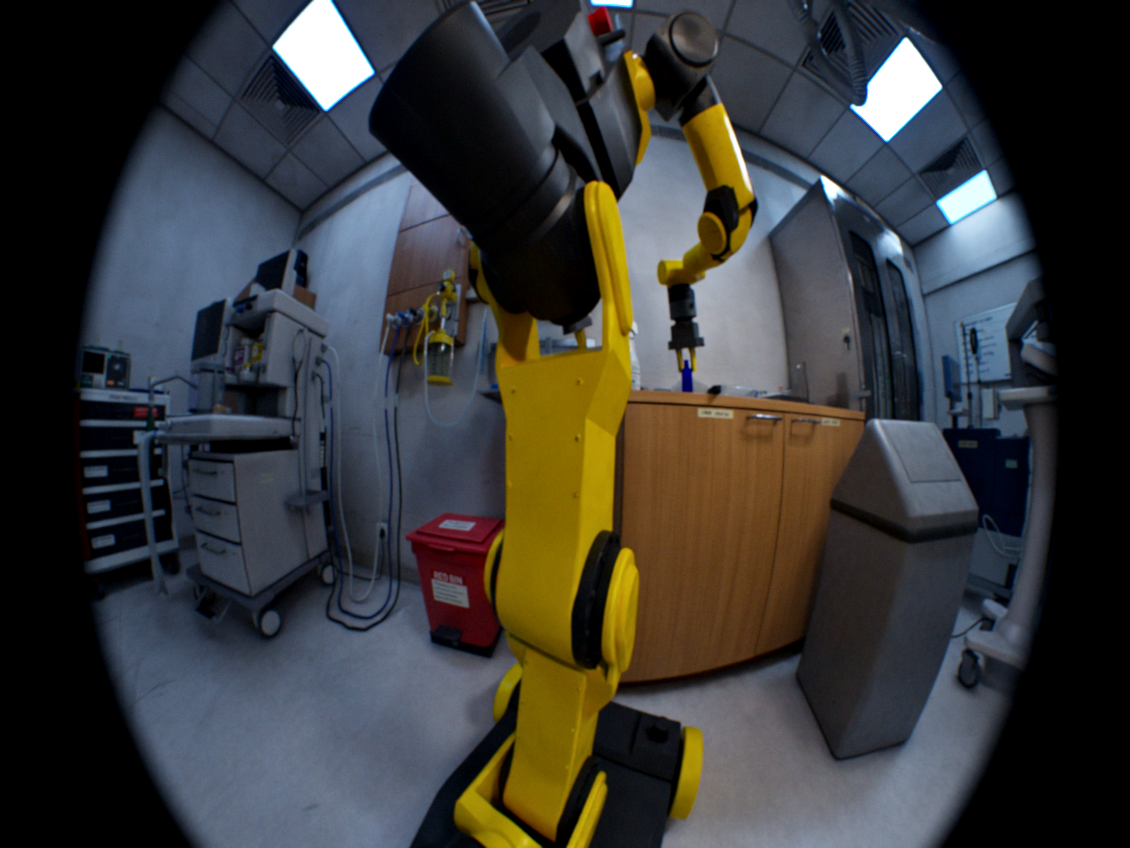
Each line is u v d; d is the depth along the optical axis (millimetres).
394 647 766
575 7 109
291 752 218
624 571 234
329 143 896
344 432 1259
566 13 115
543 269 209
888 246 514
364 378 1241
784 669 589
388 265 1223
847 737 215
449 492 1206
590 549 241
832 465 593
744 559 625
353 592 1006
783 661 625
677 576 641
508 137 117
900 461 268
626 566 242
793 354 1013
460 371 1193
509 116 108
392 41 511
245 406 641
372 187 1236
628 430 646
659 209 1109
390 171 1223
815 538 602
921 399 515
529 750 250
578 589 215
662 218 1109
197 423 288
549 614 218
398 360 1220
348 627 754
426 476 1215
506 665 817
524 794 220
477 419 1190
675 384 1123
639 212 1117
